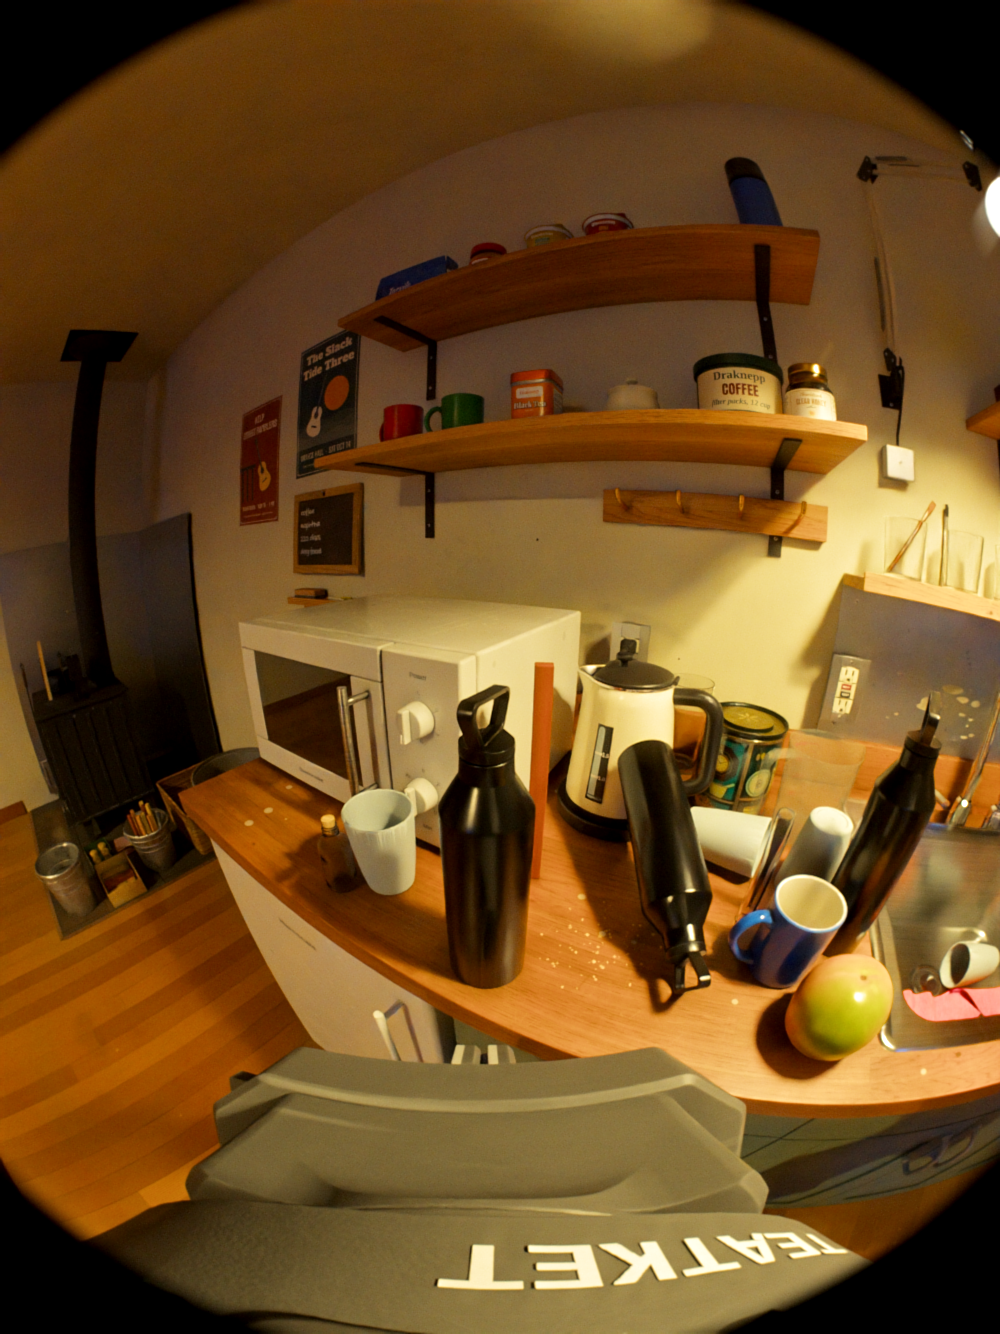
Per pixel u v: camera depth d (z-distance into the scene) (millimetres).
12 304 464
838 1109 140
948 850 402
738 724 557
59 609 1645
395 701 493
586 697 579
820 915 308
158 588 1946
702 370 474
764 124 251
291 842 531
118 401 1653
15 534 1315
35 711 1227
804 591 612
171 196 479
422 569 1005
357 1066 68
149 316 1113
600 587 804
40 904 970
